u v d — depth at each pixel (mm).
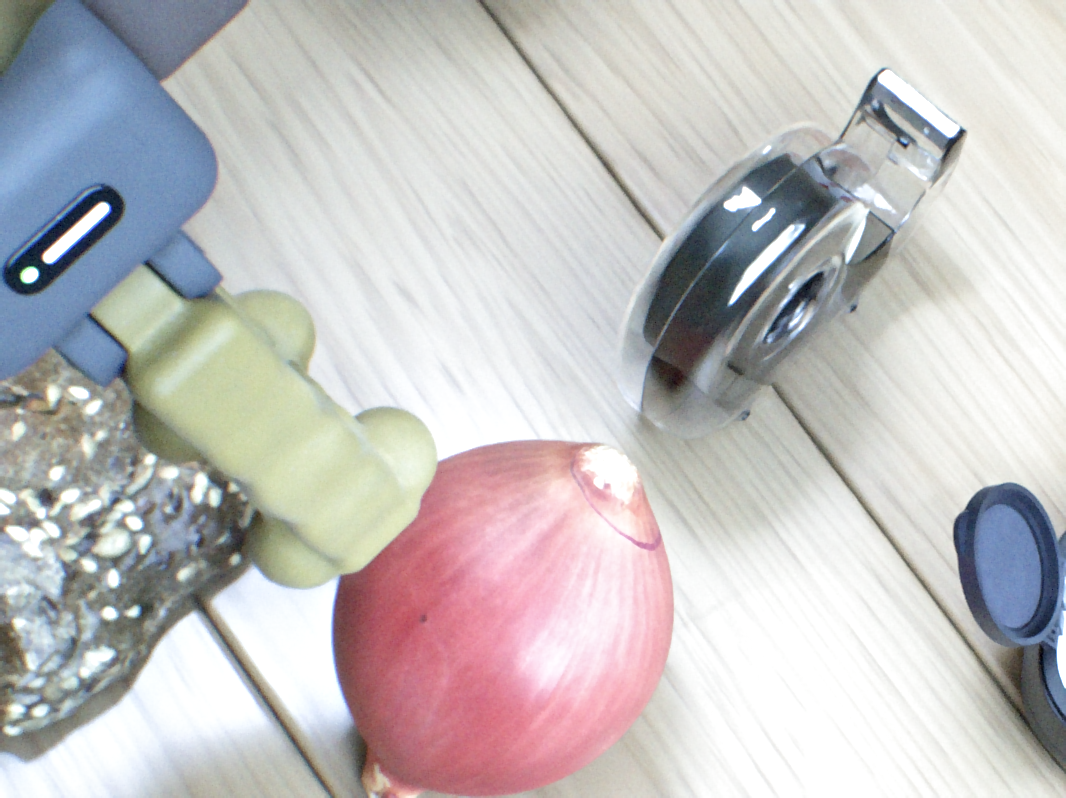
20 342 359
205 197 366
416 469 457
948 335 637
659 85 652
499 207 632
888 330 635
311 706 578
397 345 614
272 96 634
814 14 666
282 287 615
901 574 611
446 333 617
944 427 628
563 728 529
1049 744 590
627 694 537
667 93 651
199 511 571
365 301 617
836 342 632
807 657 600
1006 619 565
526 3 654
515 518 523
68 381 562
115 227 358
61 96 342
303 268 618
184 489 568
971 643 609
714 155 646
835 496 616
